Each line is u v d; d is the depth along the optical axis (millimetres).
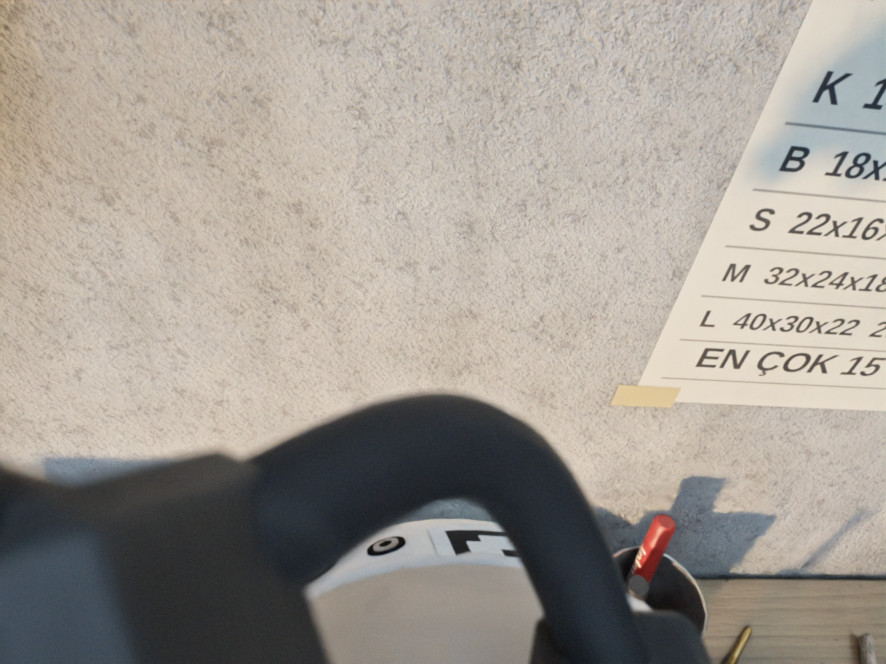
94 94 231
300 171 257
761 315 327
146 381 335
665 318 325
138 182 256
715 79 240
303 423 366
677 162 263
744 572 533
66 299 295
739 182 271
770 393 371
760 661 476
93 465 383
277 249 282
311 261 288
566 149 256
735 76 240
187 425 362
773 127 255
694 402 373
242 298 300
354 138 248
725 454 412
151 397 344
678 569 422
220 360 328
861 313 330
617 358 343
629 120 249
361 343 325
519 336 328
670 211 280
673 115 249
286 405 355
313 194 264
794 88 244
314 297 302
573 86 239
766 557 516
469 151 255
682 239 291
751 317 327
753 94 245
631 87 240
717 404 375
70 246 275
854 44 234
